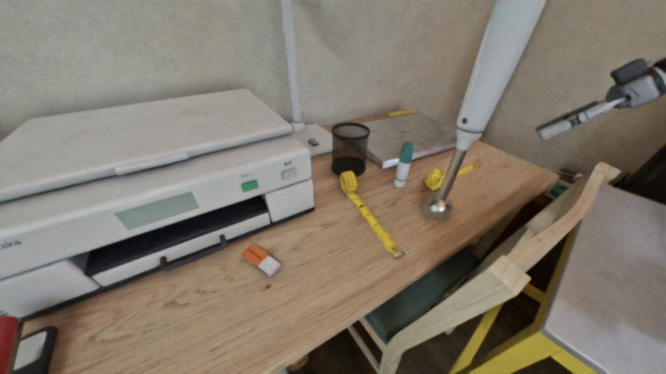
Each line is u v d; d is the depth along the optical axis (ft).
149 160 0.904
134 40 1.351
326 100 2.290
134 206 0.822
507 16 0.739
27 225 0.690
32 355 0.746
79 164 0.856
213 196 0.971
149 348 0.802
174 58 1.499
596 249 1.397
